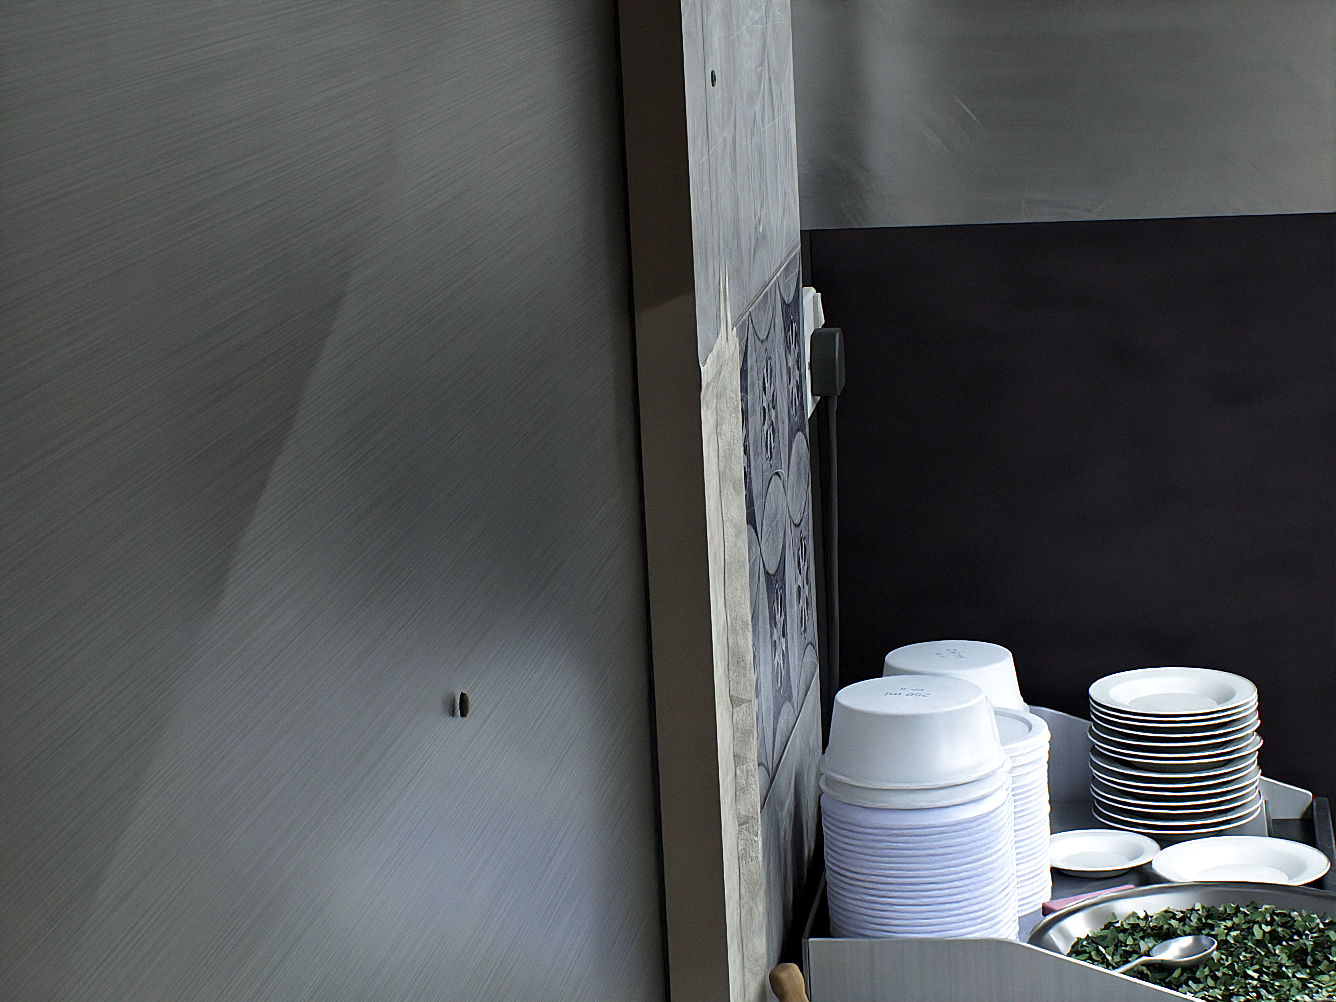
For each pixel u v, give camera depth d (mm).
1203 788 2530
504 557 1505
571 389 1680
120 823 956
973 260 2632
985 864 2128
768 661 2143
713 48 1946
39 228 899
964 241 2630
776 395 2214
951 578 2686
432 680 1354
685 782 1911
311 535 1170
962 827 2111
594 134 1755
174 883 1006
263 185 1115
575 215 1698
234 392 1079
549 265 1628
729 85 2013
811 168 2634
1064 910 2326
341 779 1207
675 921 1928
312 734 1168
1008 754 2359
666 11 1823
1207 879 2433
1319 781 2679
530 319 1578
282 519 1133
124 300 969
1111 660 2682
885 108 2617
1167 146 2593
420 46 1354
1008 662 2514
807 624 2368
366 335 1253
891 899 2122
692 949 1930
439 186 1385
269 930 1110
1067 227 2616
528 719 1552
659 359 1863
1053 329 2634
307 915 1158
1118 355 2631
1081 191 2609
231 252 1077
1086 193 2609
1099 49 2585
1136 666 2680
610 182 1799
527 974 1535
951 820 2107
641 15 1825
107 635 948
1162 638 2672
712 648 1892
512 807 1510
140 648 978
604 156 1783
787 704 2240
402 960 1296
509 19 1542
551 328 1630
